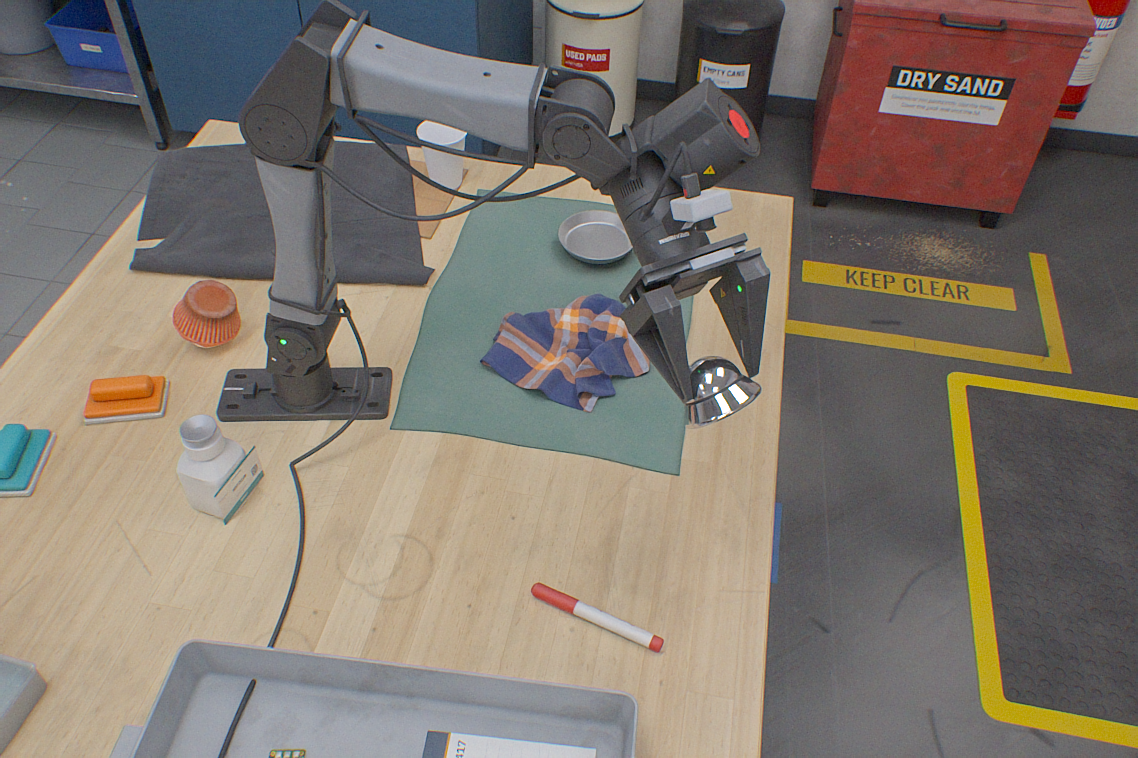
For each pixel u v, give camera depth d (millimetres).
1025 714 1799
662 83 3200
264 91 805
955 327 2519
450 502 1036
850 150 2694
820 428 2269
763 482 1065
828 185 2784
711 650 926
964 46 2437
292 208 896
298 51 774
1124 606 1959
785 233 1371
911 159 2679
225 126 1520
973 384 2376
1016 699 1818
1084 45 2381
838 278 2642
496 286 1275
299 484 1039
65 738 854
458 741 854
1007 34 2395
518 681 842
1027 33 2385
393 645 921
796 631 1906
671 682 902
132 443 1081
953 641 1900
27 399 1122
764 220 1390
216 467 969
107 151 2963
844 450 2225
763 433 1114
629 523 1023
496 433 1100
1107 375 2413
